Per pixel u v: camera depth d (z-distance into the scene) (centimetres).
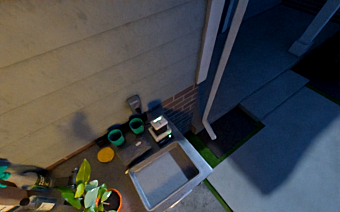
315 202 149.9
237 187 160.1
